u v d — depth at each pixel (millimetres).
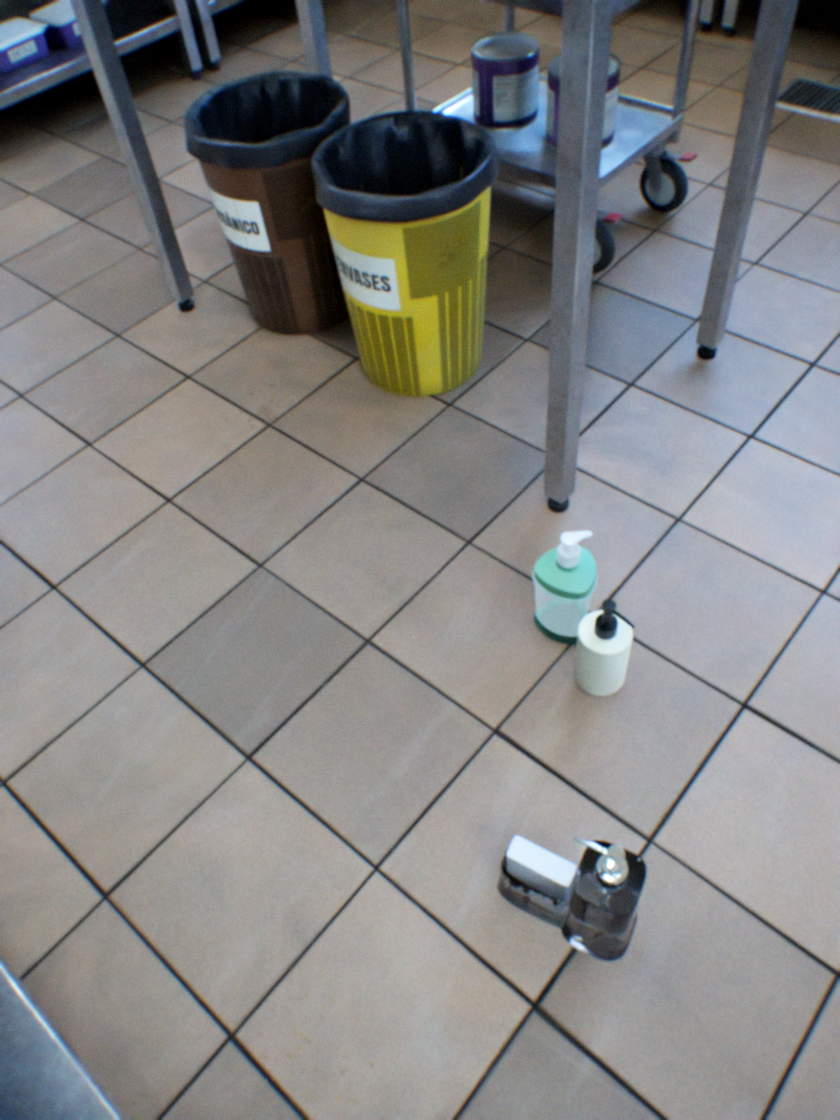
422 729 1255
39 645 1407
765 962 1024
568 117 999
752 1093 942
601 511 1494
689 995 1008
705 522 1461
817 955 1025
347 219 1448
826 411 1609
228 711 1300
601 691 1255
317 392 1761
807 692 1244
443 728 1254
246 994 1047
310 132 1557
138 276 2094
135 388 1816
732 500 1487
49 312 2025
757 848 1109
